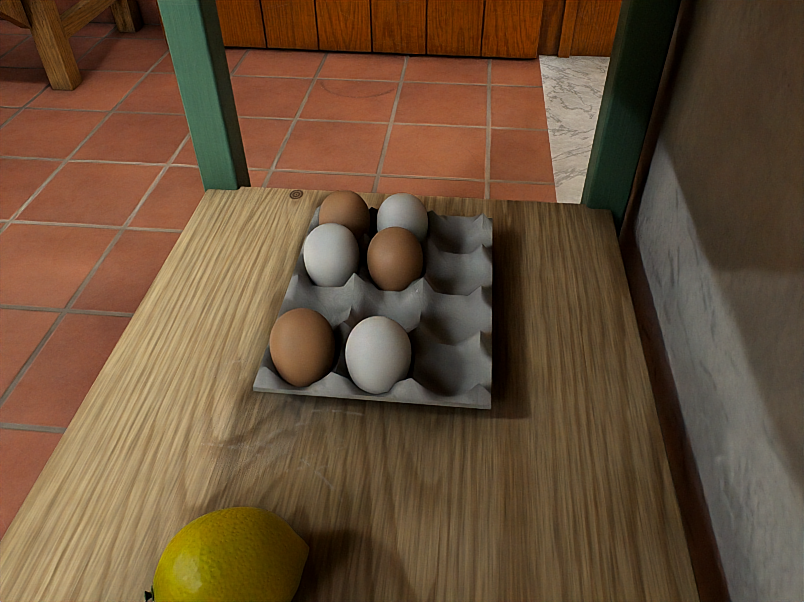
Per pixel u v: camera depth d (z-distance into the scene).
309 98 1.444
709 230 0.430
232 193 0.627
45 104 1.433
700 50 0.468
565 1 1.518
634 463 0.403
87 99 1.449
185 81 0.561
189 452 0.411
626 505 0.382
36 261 1.030
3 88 1.494
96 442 0.417
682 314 0.471
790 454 0.311
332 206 0.526
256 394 0.445
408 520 0.376
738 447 0.367
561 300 0.512
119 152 1.277
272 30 1.601
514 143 1.291
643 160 0.601
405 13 1.536
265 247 0.565
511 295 0.517
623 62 0.512
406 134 1.321
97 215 1.121
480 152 1.266
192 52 0.543
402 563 0.357
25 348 0.891
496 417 0.429
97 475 0.399
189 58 0.547
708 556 0.398
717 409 0.399
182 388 0.449
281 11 1.567
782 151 0.337
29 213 1.127
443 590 0.346
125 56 1.624
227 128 0.591
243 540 0.307
